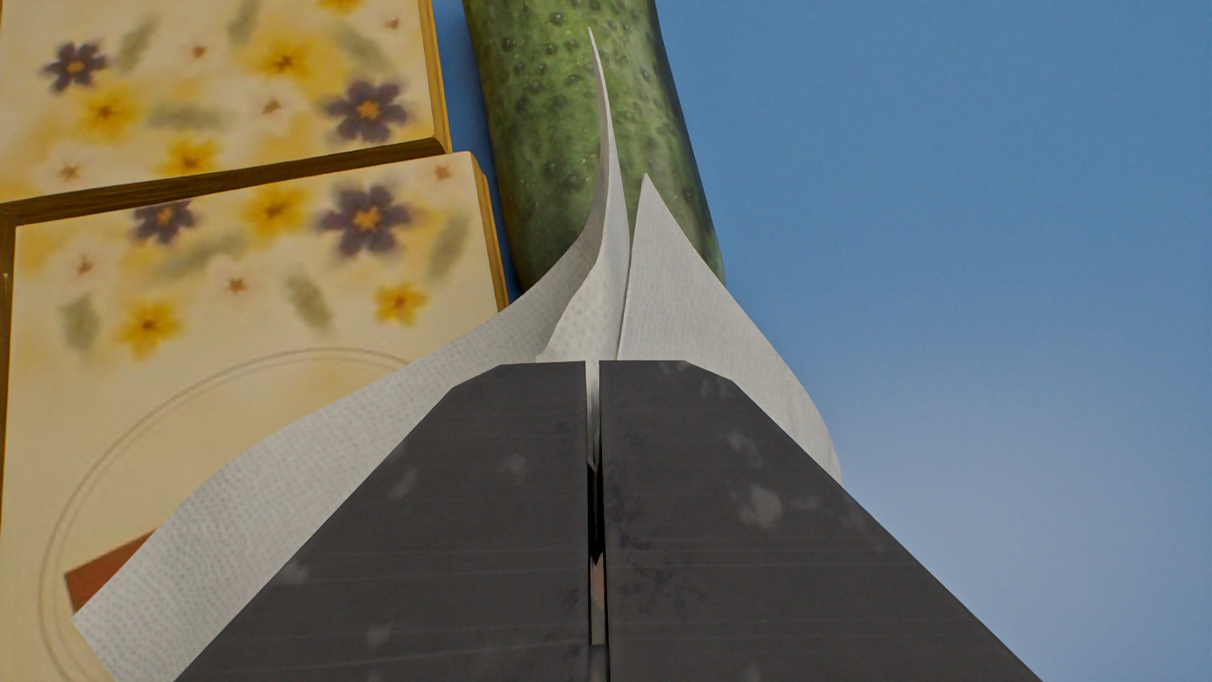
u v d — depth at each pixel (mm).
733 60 267
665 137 205
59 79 214
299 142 208
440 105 224
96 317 190
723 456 81
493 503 75
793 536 71
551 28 209
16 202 202
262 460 175
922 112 260
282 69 217
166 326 189
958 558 211
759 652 60
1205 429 224
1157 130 258
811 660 59
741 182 251
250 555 164
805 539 70
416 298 192
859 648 60
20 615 167
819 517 73
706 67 266
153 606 166
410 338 189
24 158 205
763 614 63
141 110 211
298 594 65
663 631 61
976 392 227
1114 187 251
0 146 207
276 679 58
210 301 191
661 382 93
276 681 58
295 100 213
